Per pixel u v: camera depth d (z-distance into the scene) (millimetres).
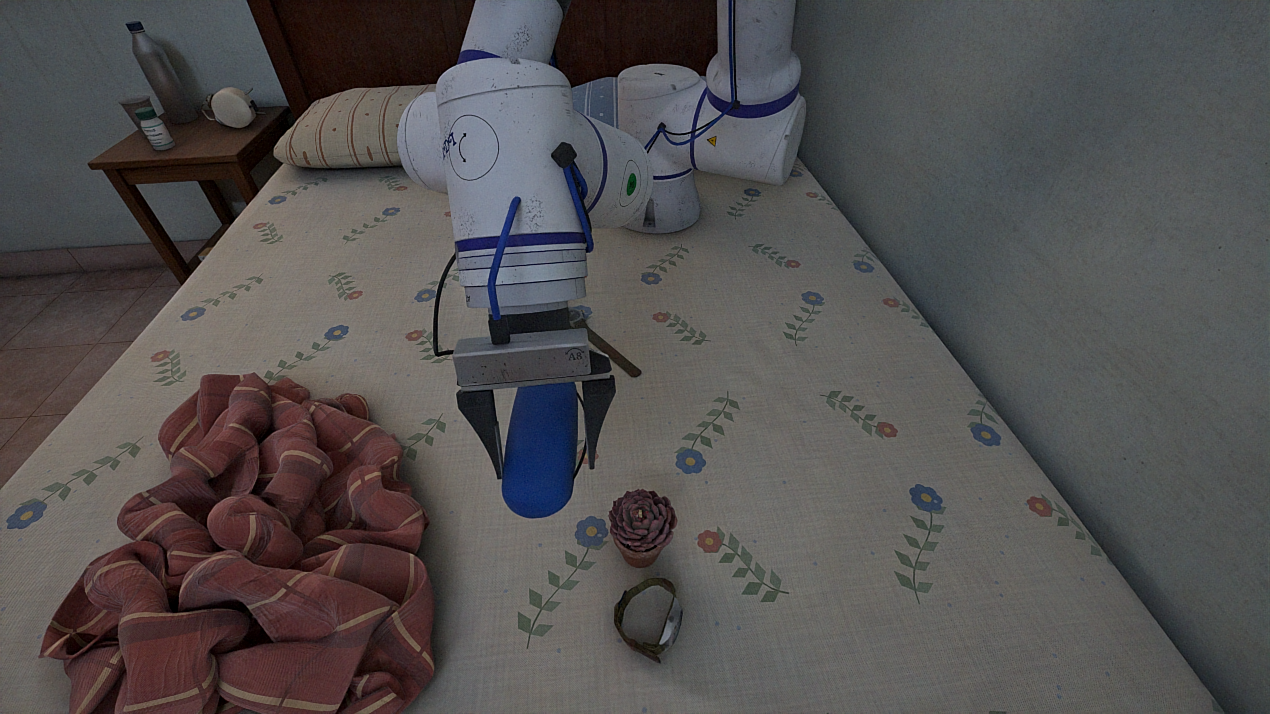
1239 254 532
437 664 534
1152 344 627
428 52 1569
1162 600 633
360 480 603
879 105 1172
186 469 575
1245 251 527
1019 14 780
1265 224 508
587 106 1384
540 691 517
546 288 389
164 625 469
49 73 1535
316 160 1296
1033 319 801
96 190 1777
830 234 1136
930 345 884
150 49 1424
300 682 464
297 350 886
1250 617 541
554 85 376
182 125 1538
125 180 1414
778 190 1284
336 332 920
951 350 994
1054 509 660
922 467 707
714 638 553
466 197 376
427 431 751
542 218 378
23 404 1479
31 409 1465
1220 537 566
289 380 789
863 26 1210
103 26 1474
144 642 455
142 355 882
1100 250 685
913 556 616
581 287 417
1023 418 833
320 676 467
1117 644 544
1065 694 511
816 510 658
